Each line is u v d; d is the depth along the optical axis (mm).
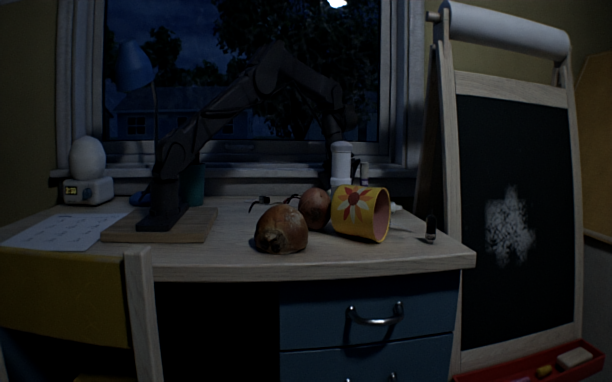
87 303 385
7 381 403
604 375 727
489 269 736
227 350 1119
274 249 551
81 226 645
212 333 1105
